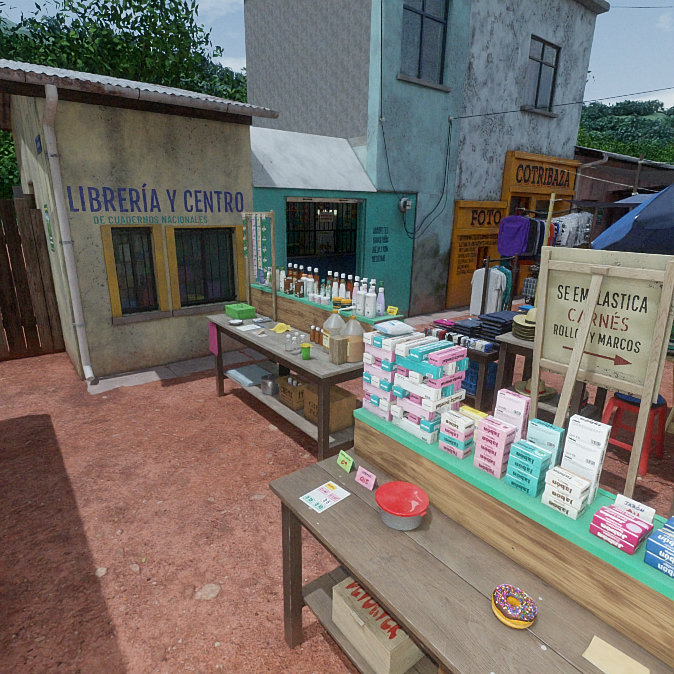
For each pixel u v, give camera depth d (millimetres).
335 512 1448
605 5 8379
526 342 3378
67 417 3694
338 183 5831
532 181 8490
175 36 11041
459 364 1512
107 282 4398
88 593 2023
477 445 1356
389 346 1575
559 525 1123
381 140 6039
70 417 3697
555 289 2600
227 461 3085
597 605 1077
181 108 4374
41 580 2091
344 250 8490
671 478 2948
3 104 6029
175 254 4727
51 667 1698
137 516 2530
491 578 1195
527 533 1203
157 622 1886
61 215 3956
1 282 4834
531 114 8114
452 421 1414
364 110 6101
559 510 1172
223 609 1948
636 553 1034
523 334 3487
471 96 7030
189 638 1816
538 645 1013
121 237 4417
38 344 5189
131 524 2466
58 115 3842
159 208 4525
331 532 1359
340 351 2739
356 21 5946
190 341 5078
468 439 1413
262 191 5175
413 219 6813
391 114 6038
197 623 1882
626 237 3164
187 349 5080
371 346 1665
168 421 3651
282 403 3455
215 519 2511
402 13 5751
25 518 2500
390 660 1379
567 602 1125
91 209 4160
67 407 3885
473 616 1083
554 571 1156
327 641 1812
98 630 1847
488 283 6094
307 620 1904
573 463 1220
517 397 1327
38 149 4098
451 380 1488
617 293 2336
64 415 3729
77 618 1899
